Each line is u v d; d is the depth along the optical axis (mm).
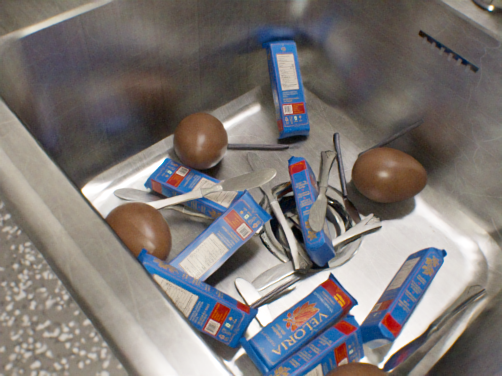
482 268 527
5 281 276
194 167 534
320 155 602
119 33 454
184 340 264
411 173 526
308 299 464
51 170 319
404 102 552
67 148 493
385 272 518
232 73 601
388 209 564
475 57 469
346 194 565
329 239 504
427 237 547
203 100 594
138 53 484
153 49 493
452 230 552
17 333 260
